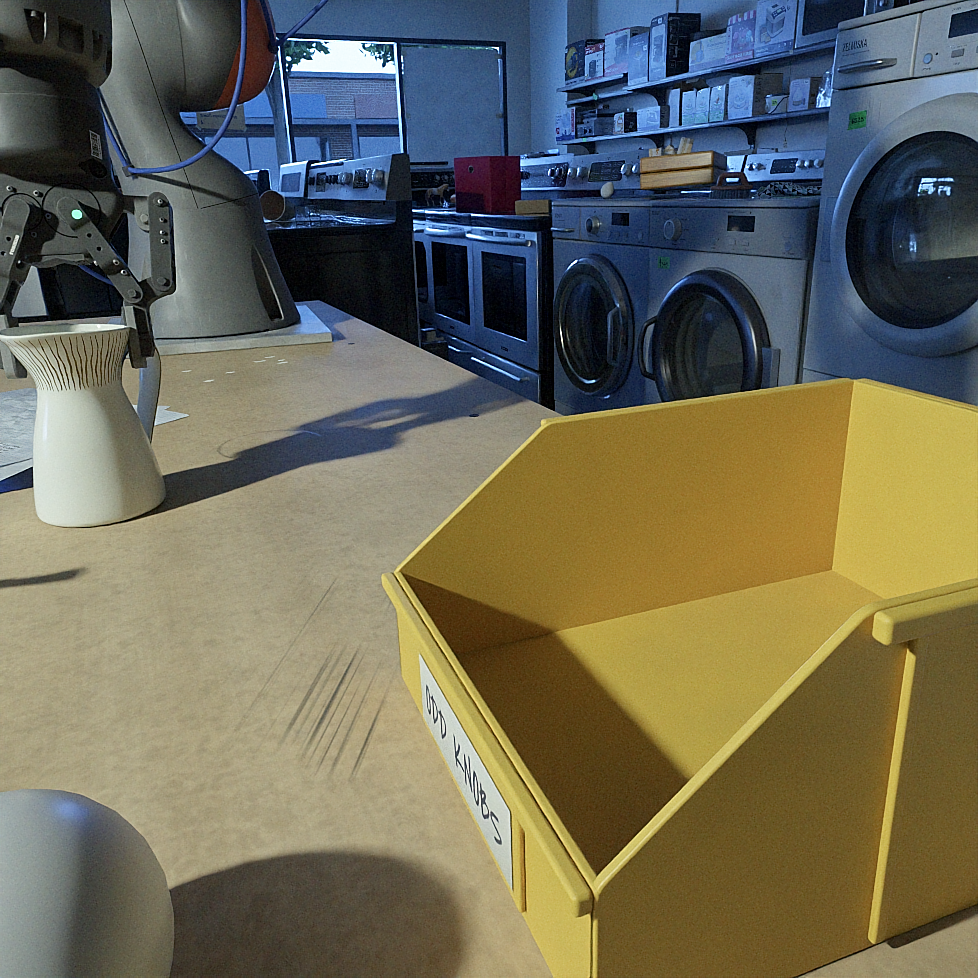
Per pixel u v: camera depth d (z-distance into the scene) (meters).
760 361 2.294
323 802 0.274
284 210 3.949
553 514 0.342
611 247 2.961
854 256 1.973
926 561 0.354
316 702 0.327
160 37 0.993
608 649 0.345
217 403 0.800
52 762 0.299
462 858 0.249
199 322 1.073
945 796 0.210
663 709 0.305
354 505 0.529
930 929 0.223
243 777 0.287
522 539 0.340
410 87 8.646
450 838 0.257
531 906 0.220
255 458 0.630
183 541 0.484
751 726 0.179
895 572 0.371
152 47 0.994
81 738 0.311
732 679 0.322
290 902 0.237
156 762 0.296
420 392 0.816
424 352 1.014
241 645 0.370
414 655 0.312
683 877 0.184
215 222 1.071
